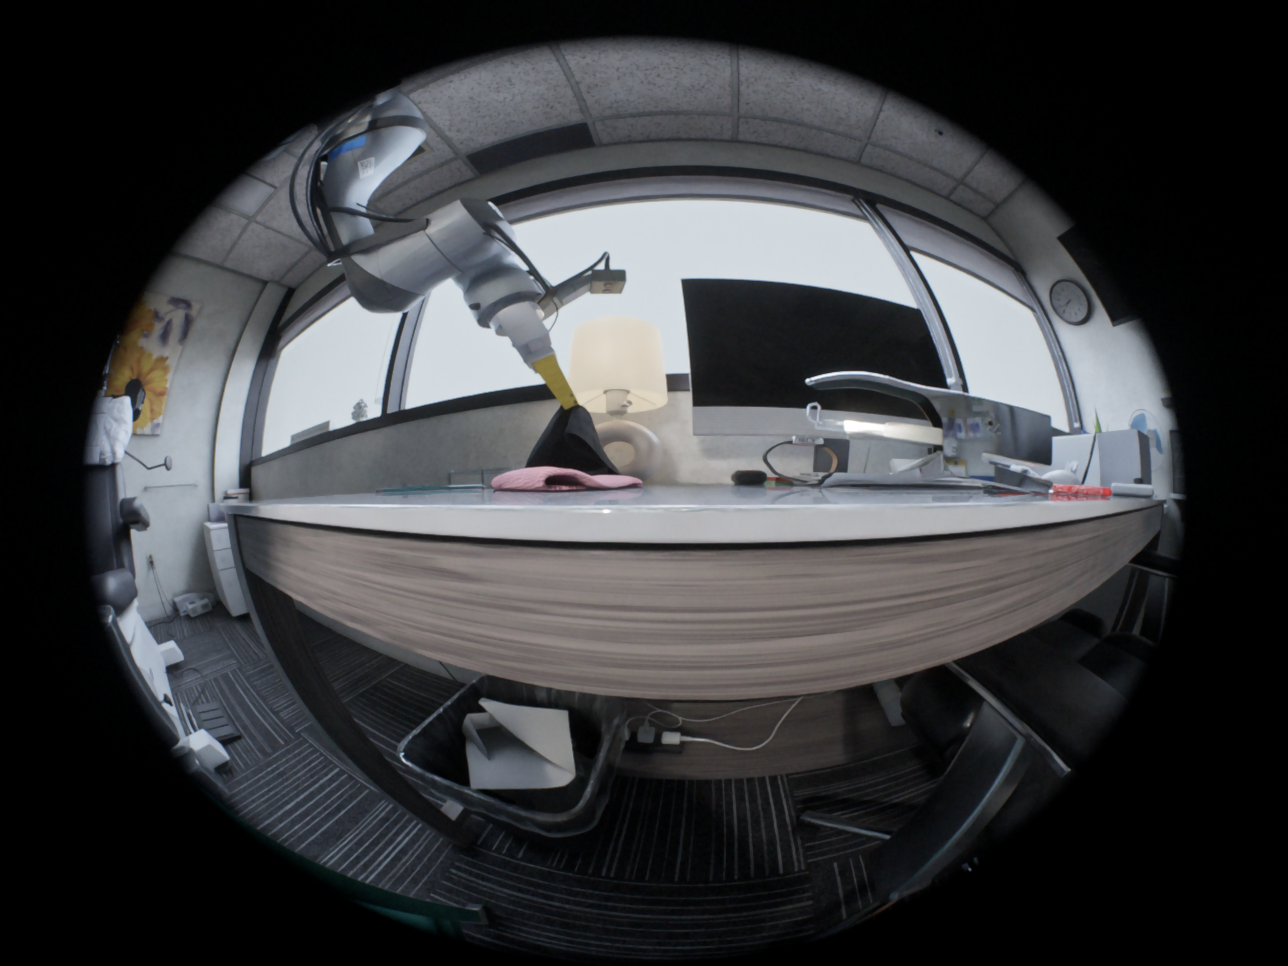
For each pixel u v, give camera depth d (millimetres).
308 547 87
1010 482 96
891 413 416
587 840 191
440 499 92
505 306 268
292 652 140
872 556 58
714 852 201
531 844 217
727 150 461
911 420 410
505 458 699
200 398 507
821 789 320
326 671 620
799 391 442
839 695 563
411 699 639
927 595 55
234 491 841
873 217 478
